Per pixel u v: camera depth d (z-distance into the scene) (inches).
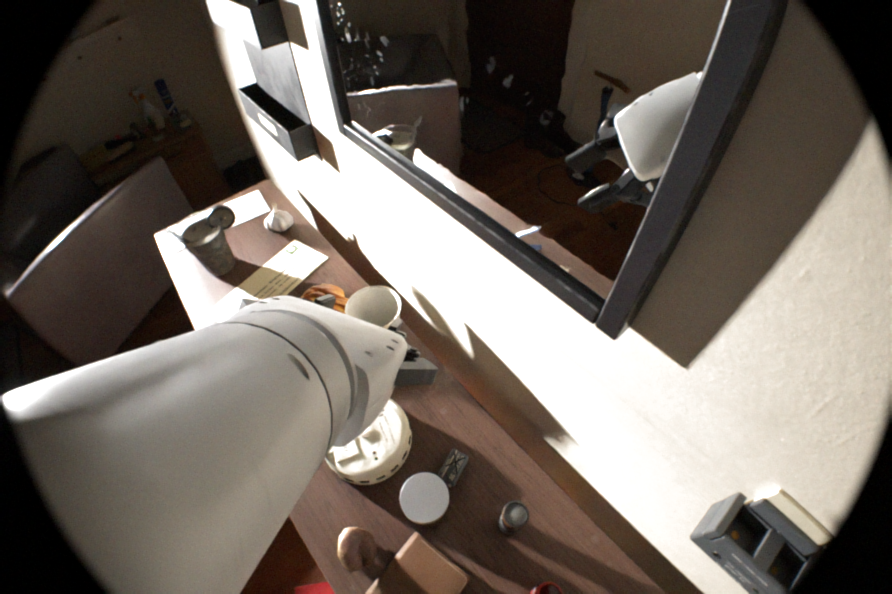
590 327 15.06
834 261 7.25
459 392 25.32
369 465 21.19
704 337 11.05
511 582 18.64
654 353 13.04
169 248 34.63
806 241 7.57
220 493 3.12
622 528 22.11
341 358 7.38
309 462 5.03
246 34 22.98
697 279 10.31
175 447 2.97
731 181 8.29
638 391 14.73
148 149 71.93
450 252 21.01
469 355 26.88
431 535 20.17
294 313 7.31
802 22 5.54
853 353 7.67
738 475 12.53
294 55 23.53
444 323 27.45
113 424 2.69
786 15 5.72
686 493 15.45
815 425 9.27
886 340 6.84
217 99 86.98
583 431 19.80
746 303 9.46
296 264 32.75
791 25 5.75
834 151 6.30
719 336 10.61
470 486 21.73
